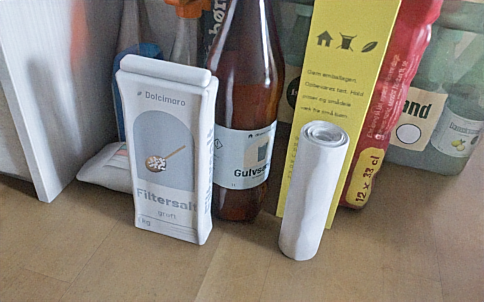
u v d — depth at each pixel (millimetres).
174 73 360
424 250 508
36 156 477
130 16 612
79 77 523
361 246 505
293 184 426
